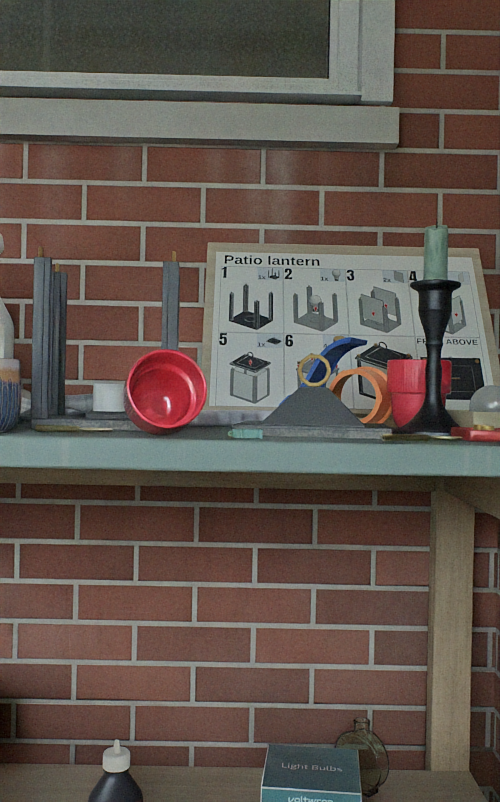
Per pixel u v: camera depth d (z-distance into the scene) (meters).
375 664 1.391
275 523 1.389
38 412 0.897
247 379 1.201
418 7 1.392
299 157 1.390
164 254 1.388
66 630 1.386
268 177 1.390
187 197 1.388
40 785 1.240
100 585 1.386
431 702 1.322
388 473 0.771
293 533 1.389
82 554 1.386
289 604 1.389
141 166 1.388
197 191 1.388
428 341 0.947
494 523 1.393
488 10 1.393
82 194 1.387
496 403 0.980
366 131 1.356
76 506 1.386
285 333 1.246
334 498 1.390
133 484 1.316
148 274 1.388
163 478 1.317
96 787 1.008
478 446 0.772
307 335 1.245
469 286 1.303
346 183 1.391
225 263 1.318
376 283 1.302
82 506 1.386
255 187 1.389
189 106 1.353
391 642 1.391
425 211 1.392
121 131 1.352
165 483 1.317
